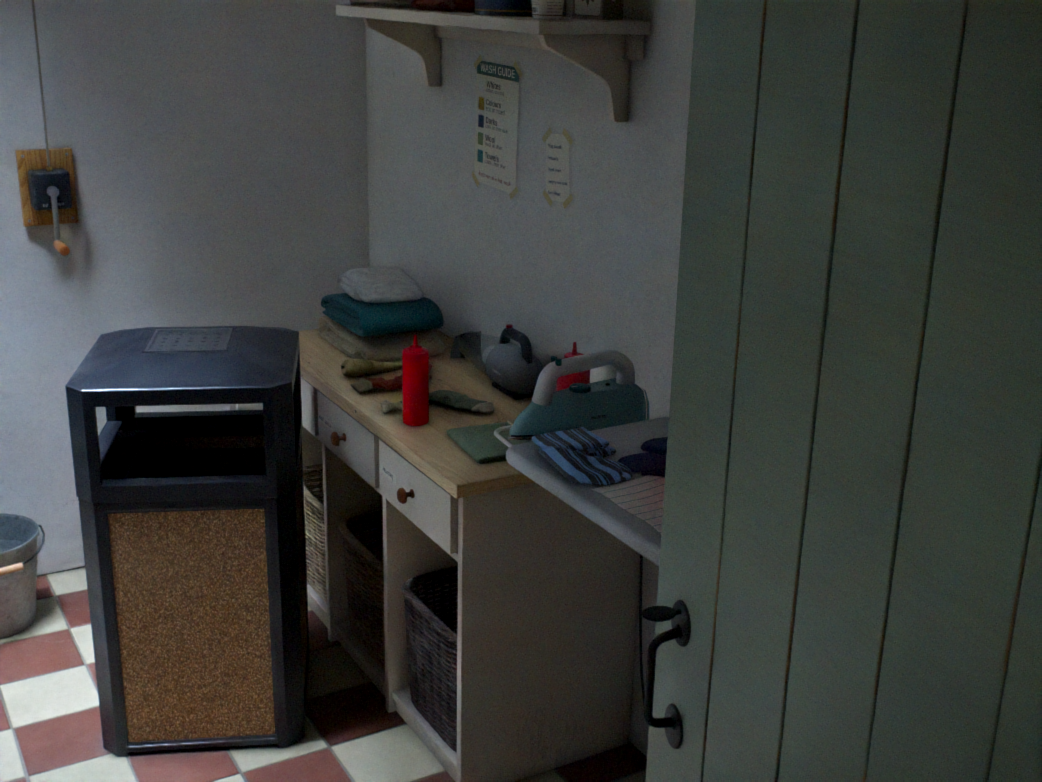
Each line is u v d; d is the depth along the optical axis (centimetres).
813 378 110.8
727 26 118.2
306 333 335.1
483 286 316.5
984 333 90.3
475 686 255.7
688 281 130.1
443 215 330.9
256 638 270.2
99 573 260.2
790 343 113.6
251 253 360.1
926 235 95.1
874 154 99.9
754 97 115.1
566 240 278.2
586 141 265.5
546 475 207.4
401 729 287.1
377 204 368.2
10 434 340.2
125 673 268.8
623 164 254.6
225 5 336.0
